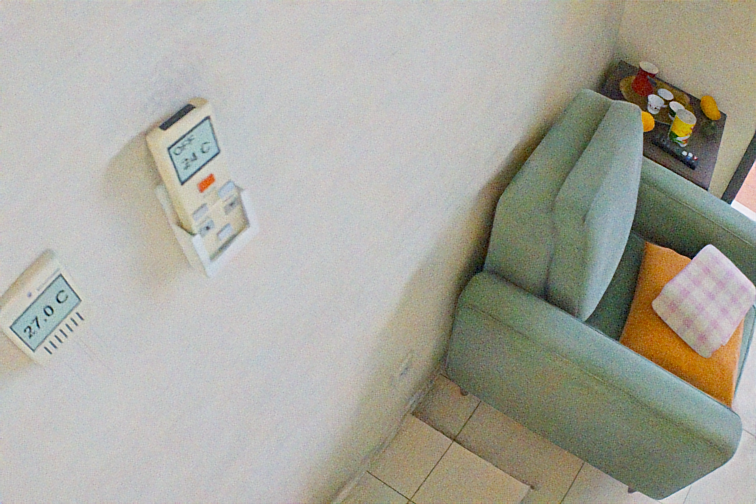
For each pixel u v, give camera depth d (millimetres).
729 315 1177
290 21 459
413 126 770
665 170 1475
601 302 1415
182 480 685
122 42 326
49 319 360
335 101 583
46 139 311
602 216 1093
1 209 300
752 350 1735
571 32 1252
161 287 487
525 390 1335
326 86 555
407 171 827
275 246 623
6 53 252
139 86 360
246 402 743
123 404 508
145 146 394
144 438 566
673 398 1063
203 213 448
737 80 1607
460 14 720
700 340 1160
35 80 281
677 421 1039
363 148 684
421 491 1547
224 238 493
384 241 882
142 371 515
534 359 1202
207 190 443
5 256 318
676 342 1215
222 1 382
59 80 298
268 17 434
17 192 307
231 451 774
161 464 621
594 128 1256
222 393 674
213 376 637
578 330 1182
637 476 1266
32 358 359
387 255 921
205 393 639
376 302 984
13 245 321
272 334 716
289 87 507
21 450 396
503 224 1163
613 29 1720
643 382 1094
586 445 1319
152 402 552
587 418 1229
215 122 413
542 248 1136
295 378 846
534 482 1540
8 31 245
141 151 393
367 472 1590
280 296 687
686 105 1676
